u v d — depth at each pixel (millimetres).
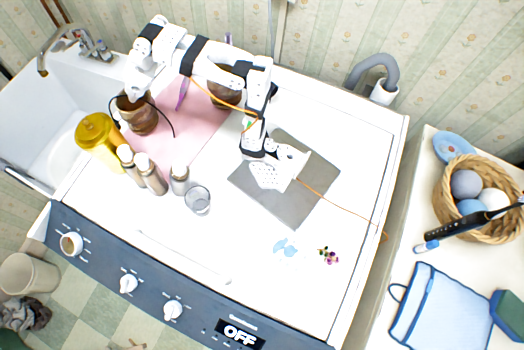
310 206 528
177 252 508
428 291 452
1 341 1135
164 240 517
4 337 1180
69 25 687
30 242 1322
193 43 334
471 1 424
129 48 1054
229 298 524
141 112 515
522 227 437
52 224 556
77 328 1313
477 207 456
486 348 421
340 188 551
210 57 349
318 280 485
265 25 703
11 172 695
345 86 693
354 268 501
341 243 509
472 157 497
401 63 610
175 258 464
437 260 493
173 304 484
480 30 456
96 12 927
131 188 557
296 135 599
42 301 1362
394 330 440
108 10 893
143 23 889
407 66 608
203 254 506
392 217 603
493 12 419
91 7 911
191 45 332
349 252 503
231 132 603
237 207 539
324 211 534
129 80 377
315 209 535
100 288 1394
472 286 471
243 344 475
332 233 517
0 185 1052
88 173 573
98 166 578
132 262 511
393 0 494
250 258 503
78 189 559
